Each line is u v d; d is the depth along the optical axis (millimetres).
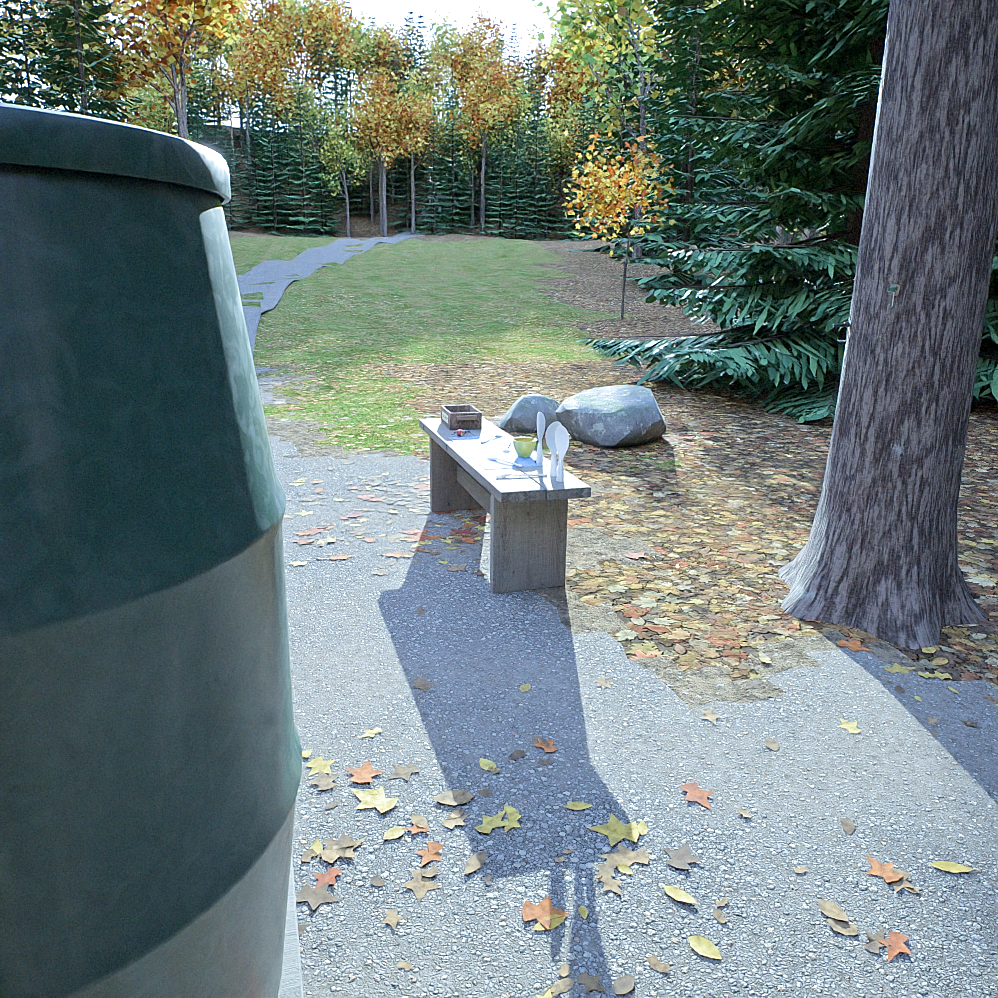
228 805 636
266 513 666
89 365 492
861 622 2775
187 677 575
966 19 2297
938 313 2519
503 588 3058
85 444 492
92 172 490
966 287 2513
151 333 532
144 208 527
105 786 532
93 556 500
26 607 471
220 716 614
